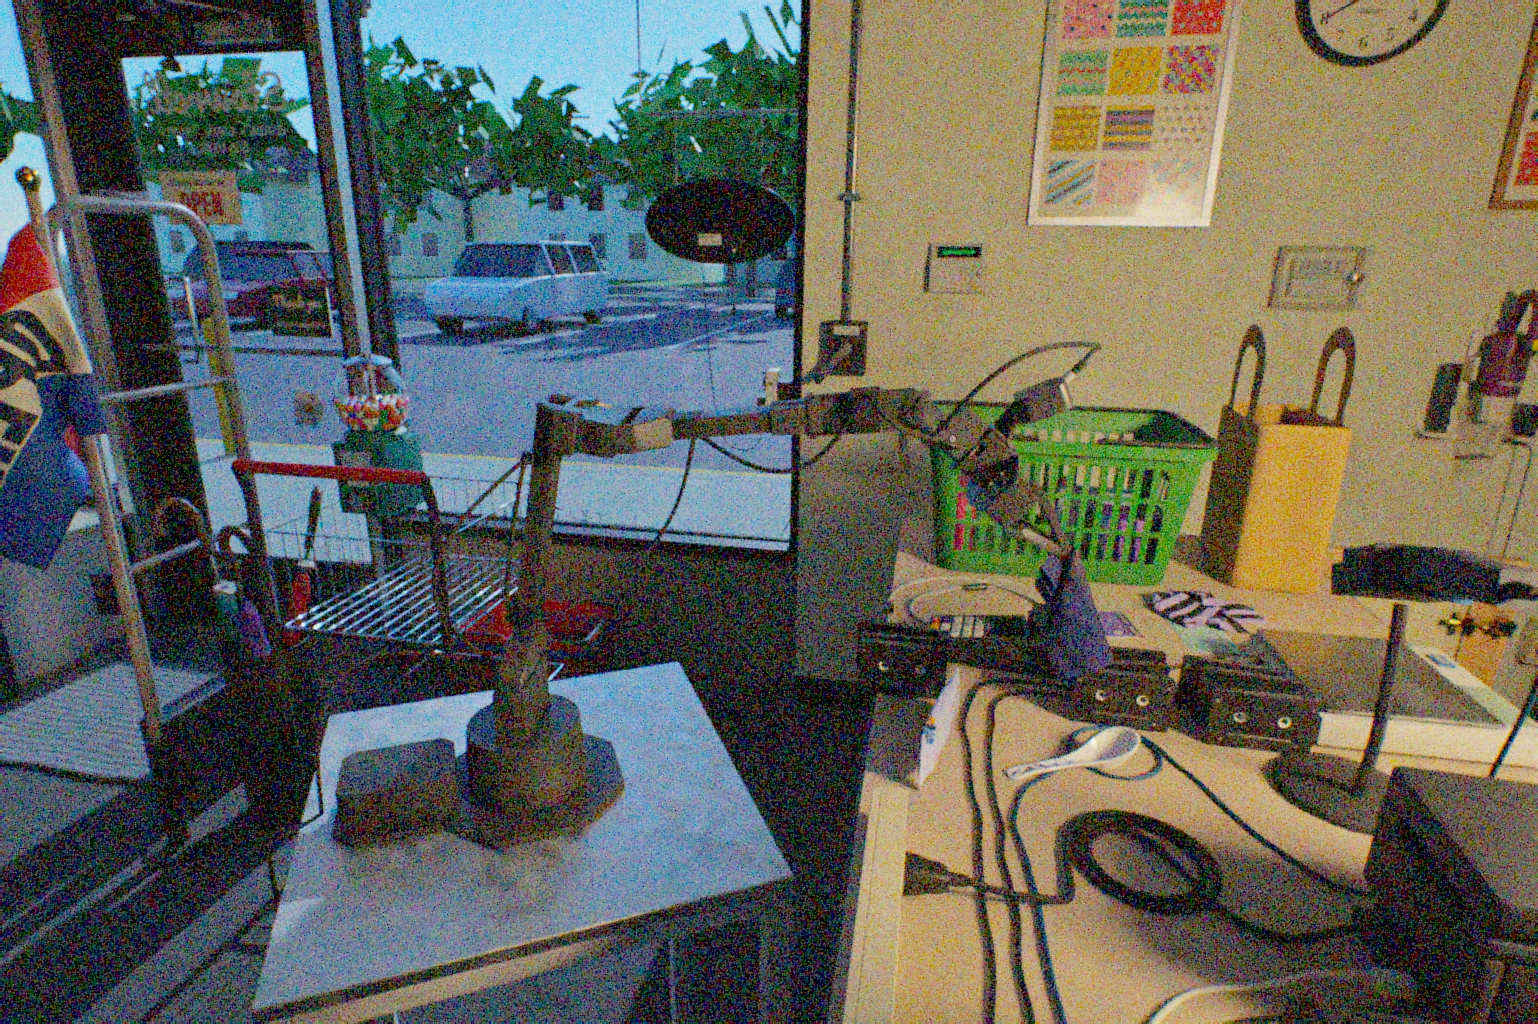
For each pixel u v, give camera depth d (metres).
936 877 0.646
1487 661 1.537
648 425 0.782
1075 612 0.814
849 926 0.635
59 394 1.714
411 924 0.747
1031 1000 0.574
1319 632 1.144
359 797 0.840
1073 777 0.820
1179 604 1.192
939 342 2.311
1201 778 0.820
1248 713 0.859
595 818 0.889
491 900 0.775
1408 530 2.206
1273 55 1.973
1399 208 2.008
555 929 0.743
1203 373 2.198
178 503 1.993
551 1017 1.595
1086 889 0.675
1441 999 0.518
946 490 1.297
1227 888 0.678
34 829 2.093
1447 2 1.853
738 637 2.809
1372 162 1.993
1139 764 0.842
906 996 0.576
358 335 2.685
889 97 2.163
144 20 2.684
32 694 2.701
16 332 1.596
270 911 1.842
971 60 2.102
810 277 2.331
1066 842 0.719
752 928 1.811
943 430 0.787
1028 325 2.252
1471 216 1.984
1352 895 0.672
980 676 1.014
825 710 2.678
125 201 1.867
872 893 0.613
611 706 1.108
